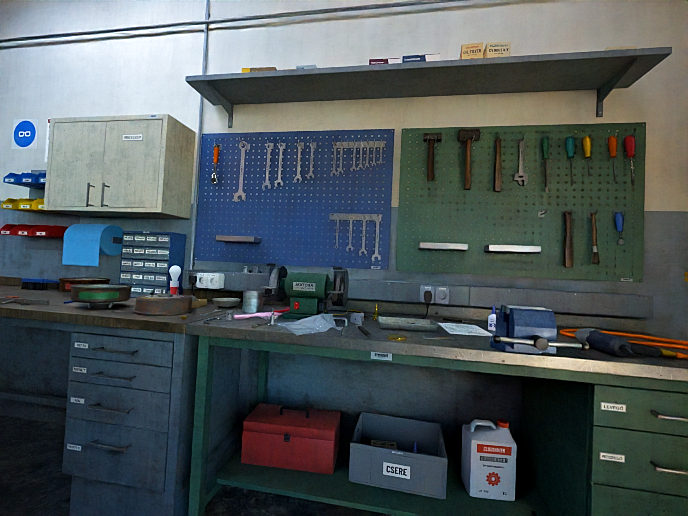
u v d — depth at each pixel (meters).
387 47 1.843
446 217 1.731
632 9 1.632
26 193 2.246
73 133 1.892
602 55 1.392
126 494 1.345
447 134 1.746
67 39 2.235
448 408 1.712
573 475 1.101
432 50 1.798
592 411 1.020
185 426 1.297
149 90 2.105
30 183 2.059
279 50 1.957
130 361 1.308
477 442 1.314
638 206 1.576
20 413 2.185
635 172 1.583
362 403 1.791
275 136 1.918
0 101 2.317
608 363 0.975
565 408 1.171
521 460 1.545
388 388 1.770
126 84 2.138
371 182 1.808
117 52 2.160
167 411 1.271
